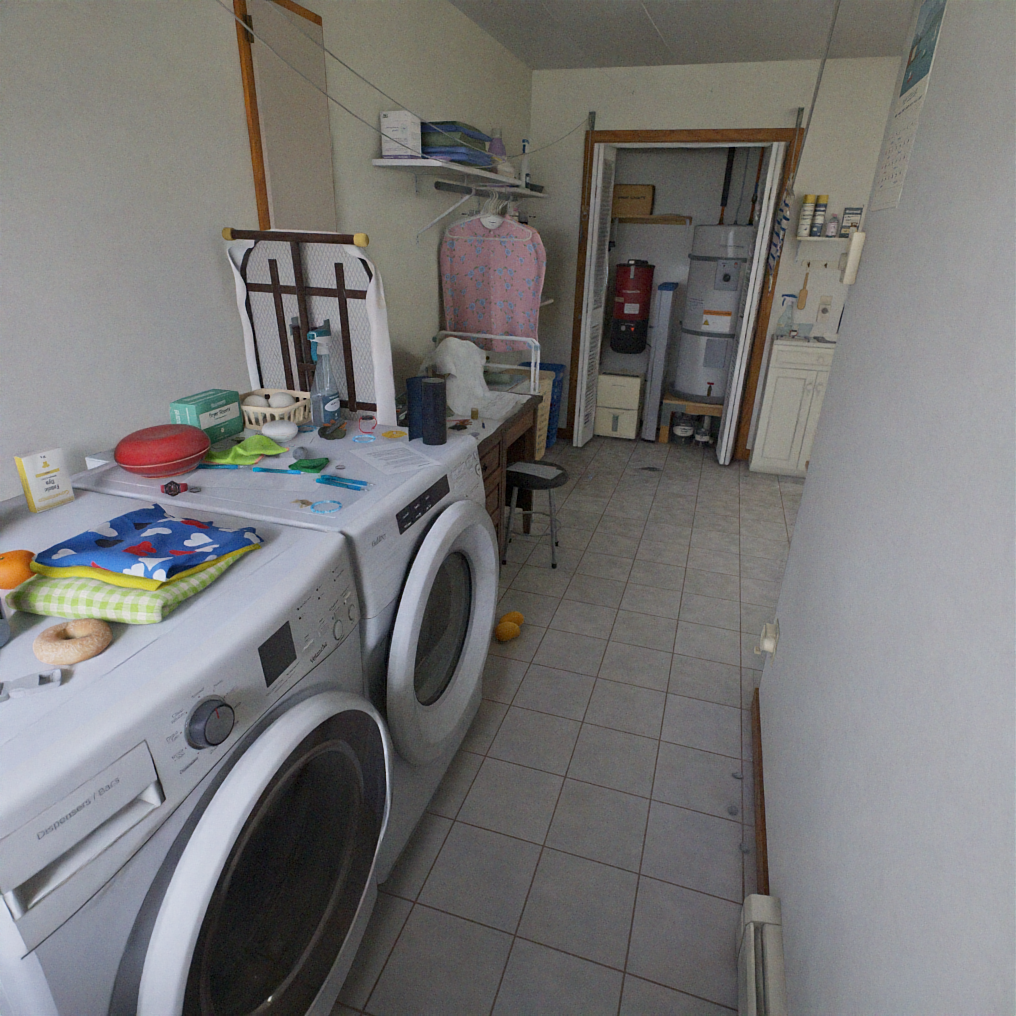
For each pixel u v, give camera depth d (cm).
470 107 346.7
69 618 92.8
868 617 108.0
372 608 130.3
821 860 114.5
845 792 106.2
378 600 131.8
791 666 170.2
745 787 195.2
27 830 66.2
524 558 326.4
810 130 399.2
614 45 368.8
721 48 368.7
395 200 286.0
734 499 408.7
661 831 179.9
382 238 280.1
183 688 81.3
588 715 221.8
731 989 143.2
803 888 124.1
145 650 86.7
